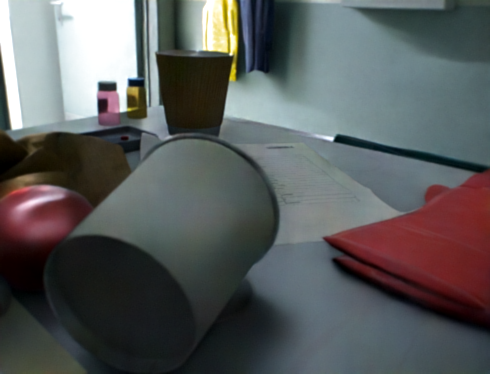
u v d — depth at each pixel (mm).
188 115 614
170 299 209
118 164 411
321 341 251
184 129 624
